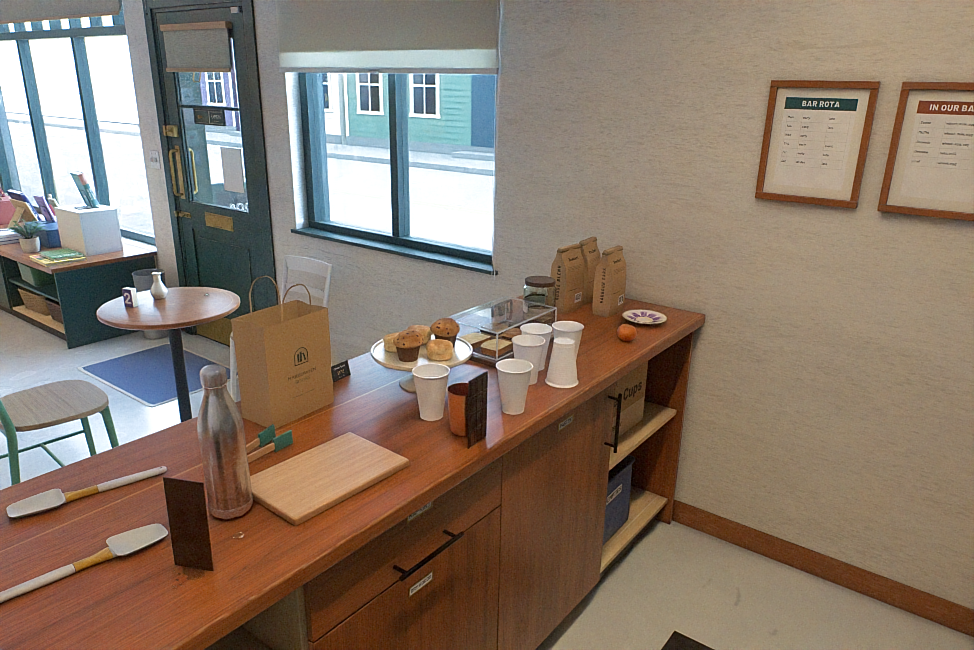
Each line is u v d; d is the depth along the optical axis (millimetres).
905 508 2394
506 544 1850
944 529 2336
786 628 2383
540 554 2024
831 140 2240
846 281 2327
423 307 3548
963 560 2325
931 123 2070
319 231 3955
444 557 1627
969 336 2156
